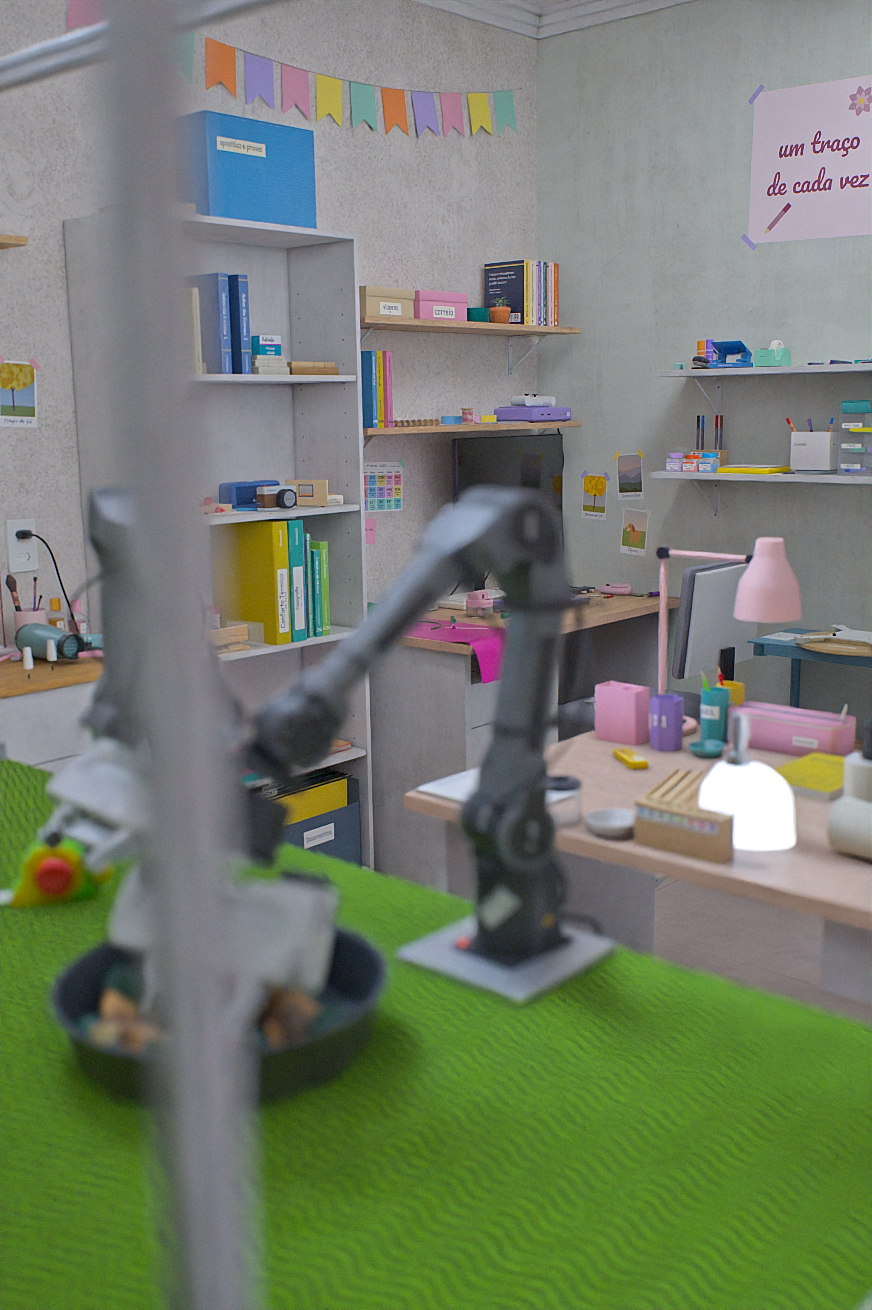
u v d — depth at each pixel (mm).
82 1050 1018
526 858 1201
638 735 2352
